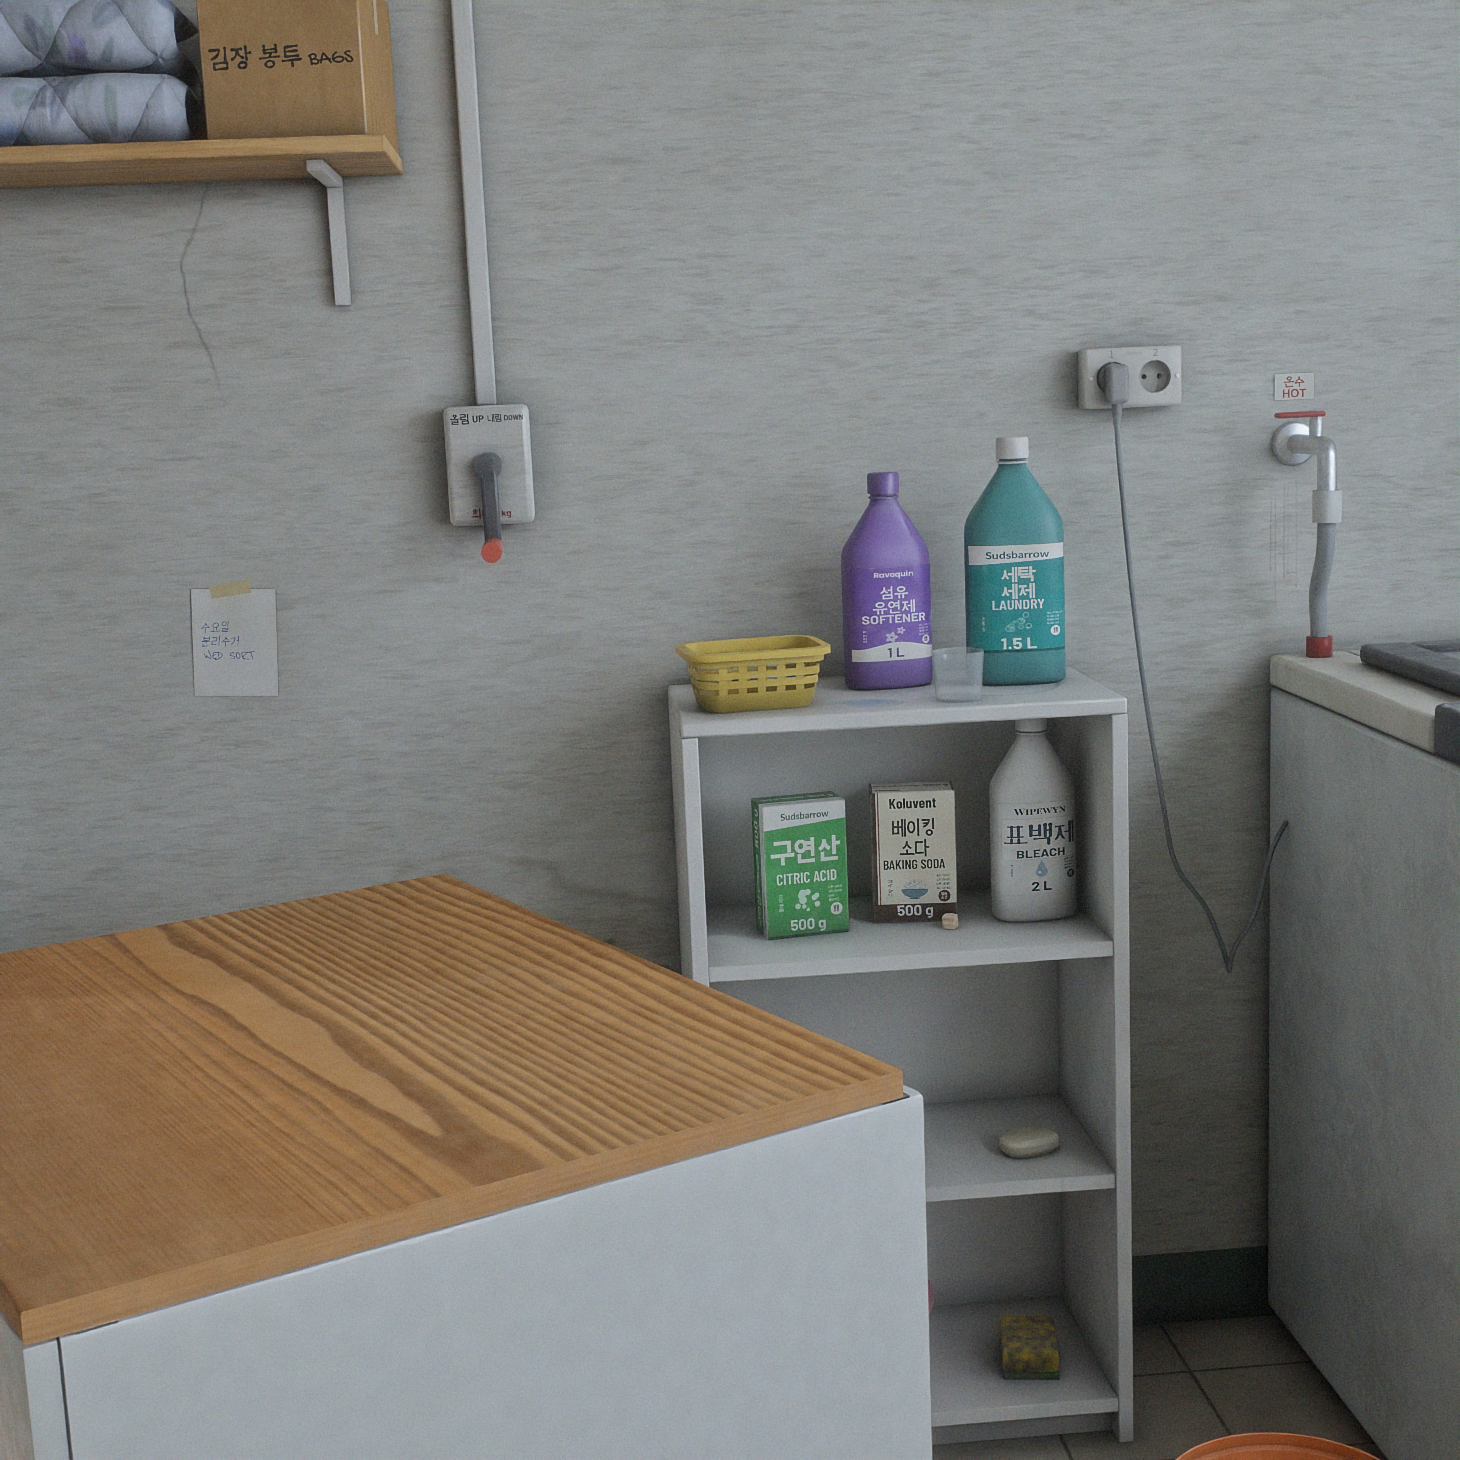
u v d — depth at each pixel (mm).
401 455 2404
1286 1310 2586
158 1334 1143
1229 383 2473
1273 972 2563
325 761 2458
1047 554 2327
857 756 2500
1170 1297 2674
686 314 2404
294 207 2345
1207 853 2574
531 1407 1286
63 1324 1112
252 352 2369
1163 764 2549
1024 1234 2628
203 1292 1154
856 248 2408
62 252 2332
